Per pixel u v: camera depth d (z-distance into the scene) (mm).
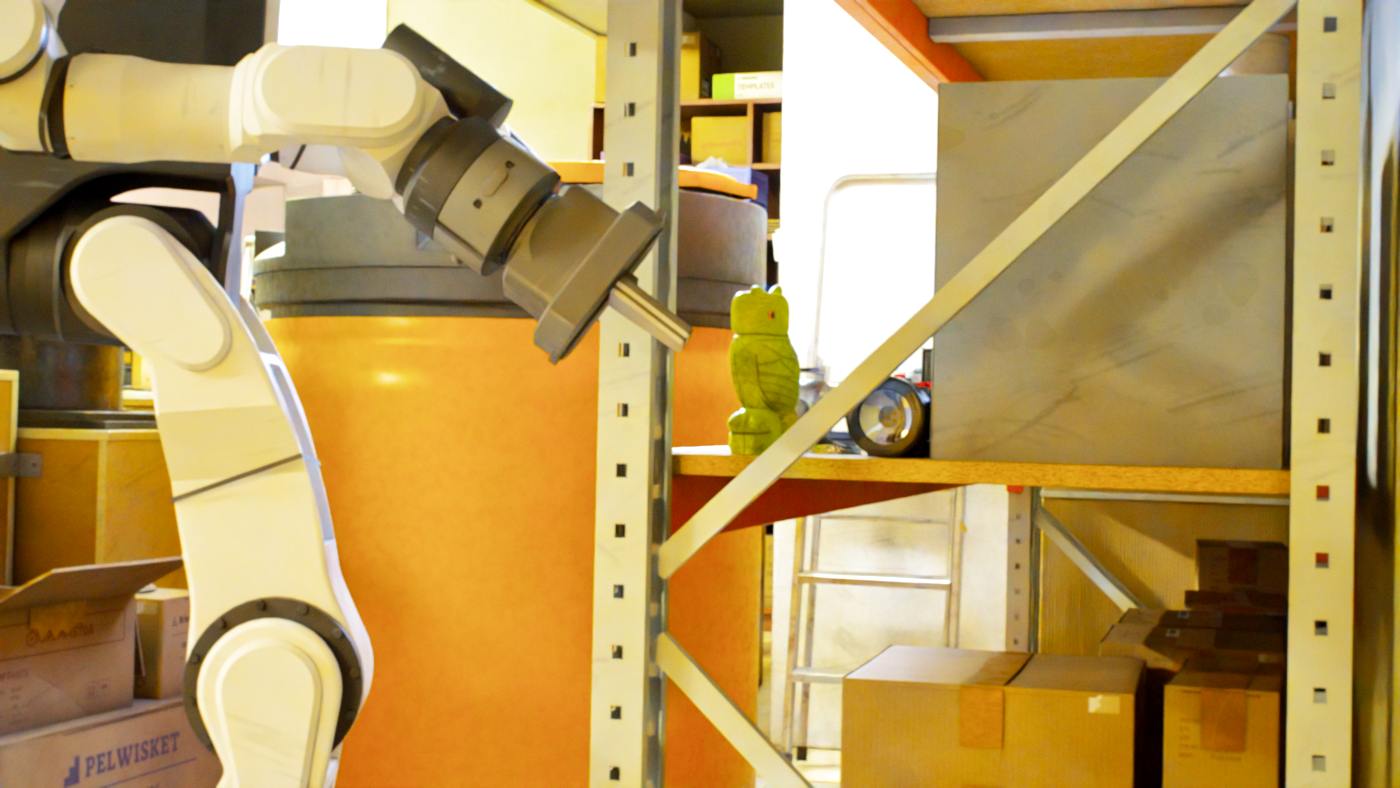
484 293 3181
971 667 2374
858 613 4775
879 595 4761
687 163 7523
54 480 3211
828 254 4821
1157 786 2500
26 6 1263
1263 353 1557
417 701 3166
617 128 1613
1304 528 1443
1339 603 1434
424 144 1295
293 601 1549
